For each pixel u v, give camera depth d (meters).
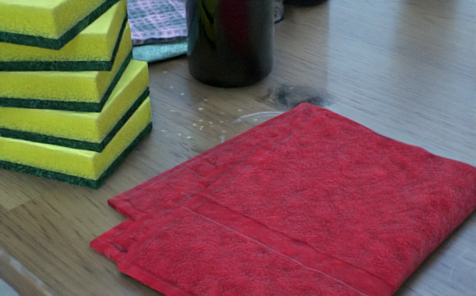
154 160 0.591
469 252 0.496
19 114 0.553
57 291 0.471
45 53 0.524
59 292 0.470
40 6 0.482
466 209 0.514
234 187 0.531
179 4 0.789
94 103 0.536
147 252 0.480
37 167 0.571
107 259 0.495
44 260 0.496
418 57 0.733
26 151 0.567
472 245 0.501
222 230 0.492
